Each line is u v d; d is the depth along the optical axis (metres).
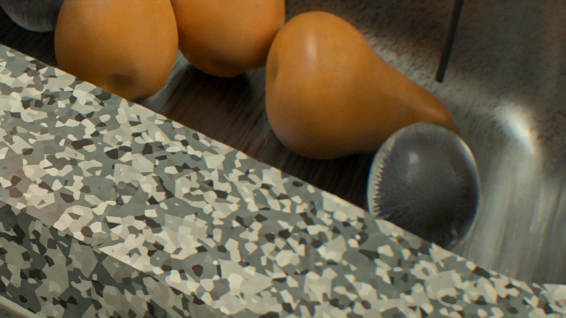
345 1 0.641
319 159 0.578
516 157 0.585
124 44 0.550
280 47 0.555
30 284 0.279
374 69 0.542
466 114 0.610
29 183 0.275
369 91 0.538
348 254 0.262
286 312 0.248
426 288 0.255
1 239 0.277
